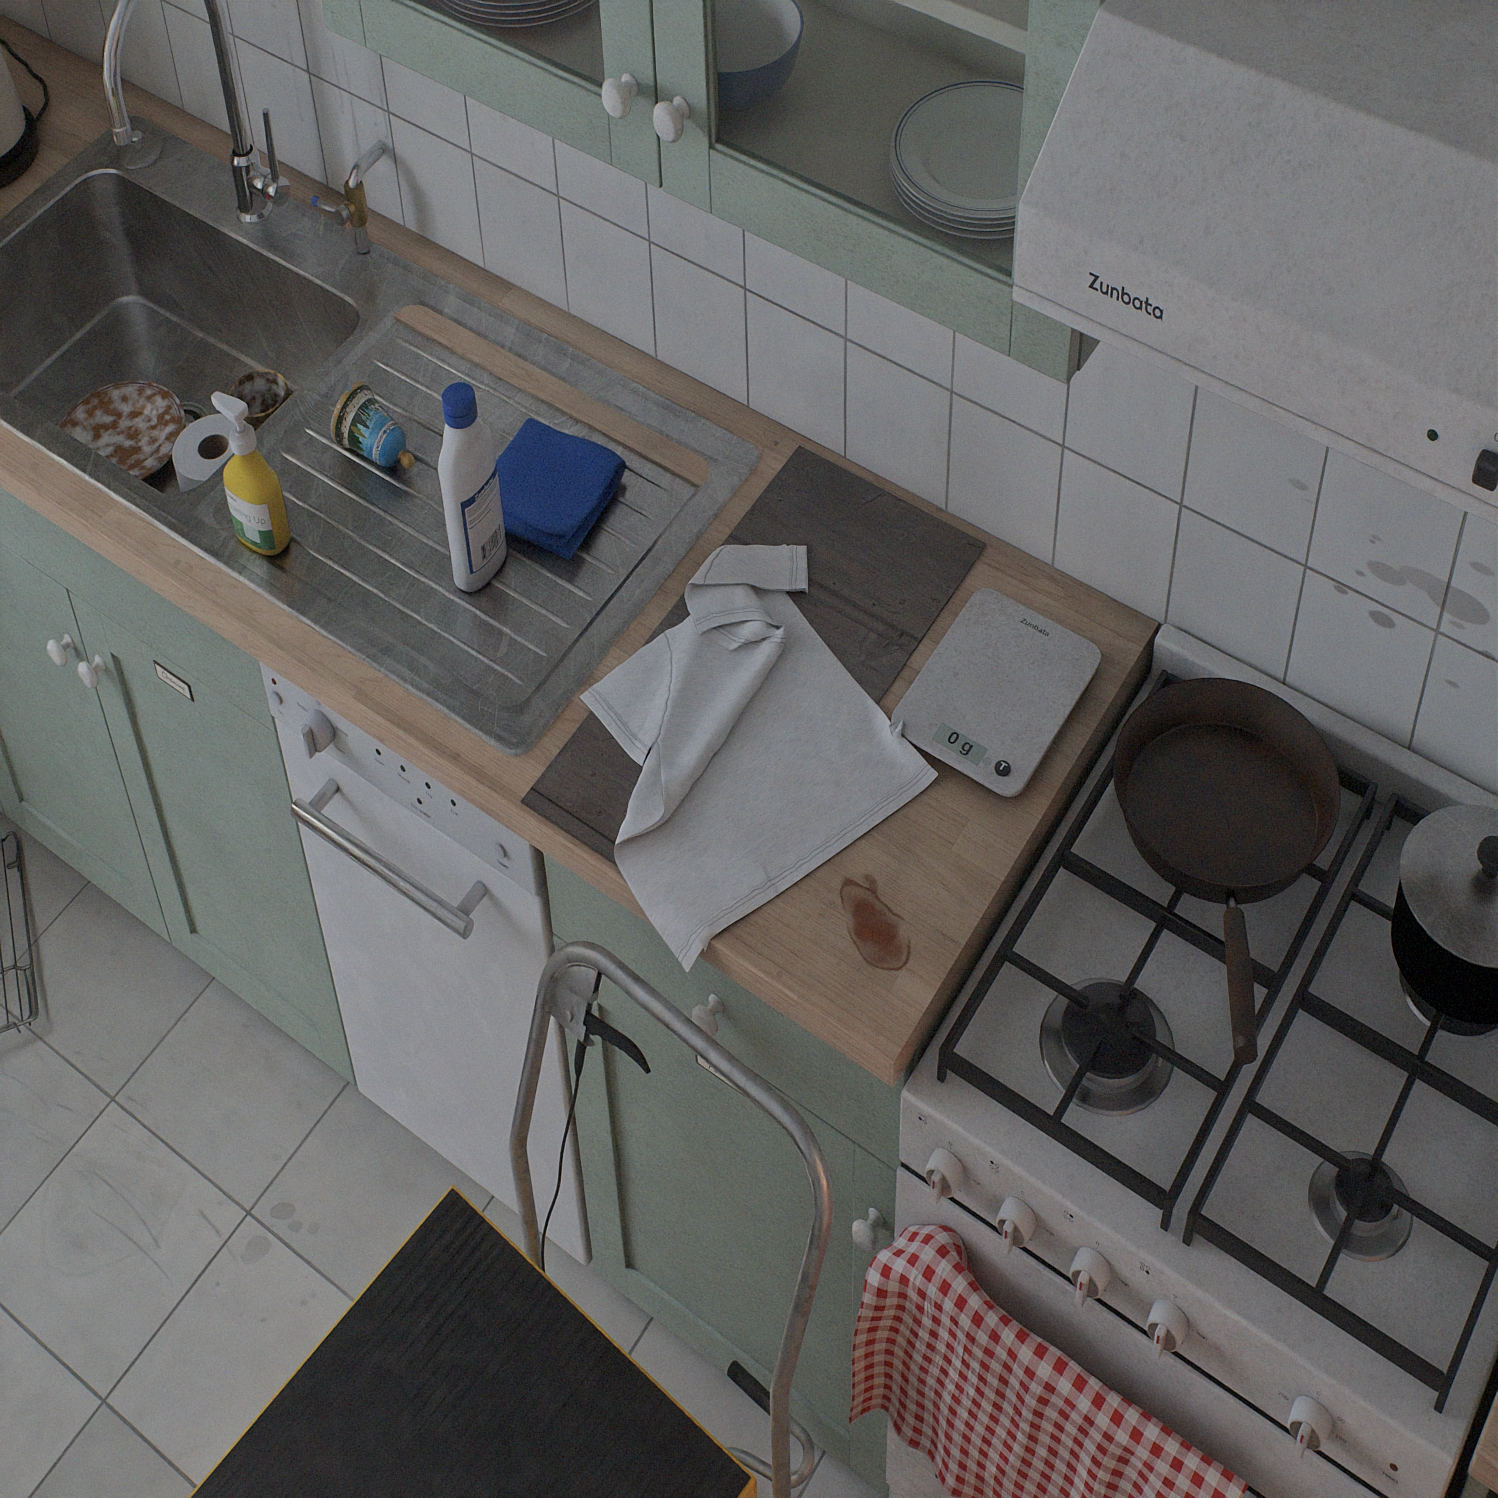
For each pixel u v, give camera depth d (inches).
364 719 93.34
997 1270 84.03
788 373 100.43
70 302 119.25
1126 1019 82.29
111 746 116.37
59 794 126.18
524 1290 87.82
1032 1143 80.45
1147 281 61.49
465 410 91.52
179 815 116.27
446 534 99.46
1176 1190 77.06
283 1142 122.96
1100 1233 78.48
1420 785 87.39
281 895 113.21
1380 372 58.13
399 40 86.60
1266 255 59.84
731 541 97.94
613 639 94.53
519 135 103.64
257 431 104.02
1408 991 83.58
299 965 116.71
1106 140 62.38
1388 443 59.18
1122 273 61.91
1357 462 82.54
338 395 105.75
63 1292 117.86
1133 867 87.98
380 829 100.35
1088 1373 80.50
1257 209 60.23
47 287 117.55
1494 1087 80.97
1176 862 85.62
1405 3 62.84
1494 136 58.77
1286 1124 78.46
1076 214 62.22
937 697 90.78
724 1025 89.94
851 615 94.79
